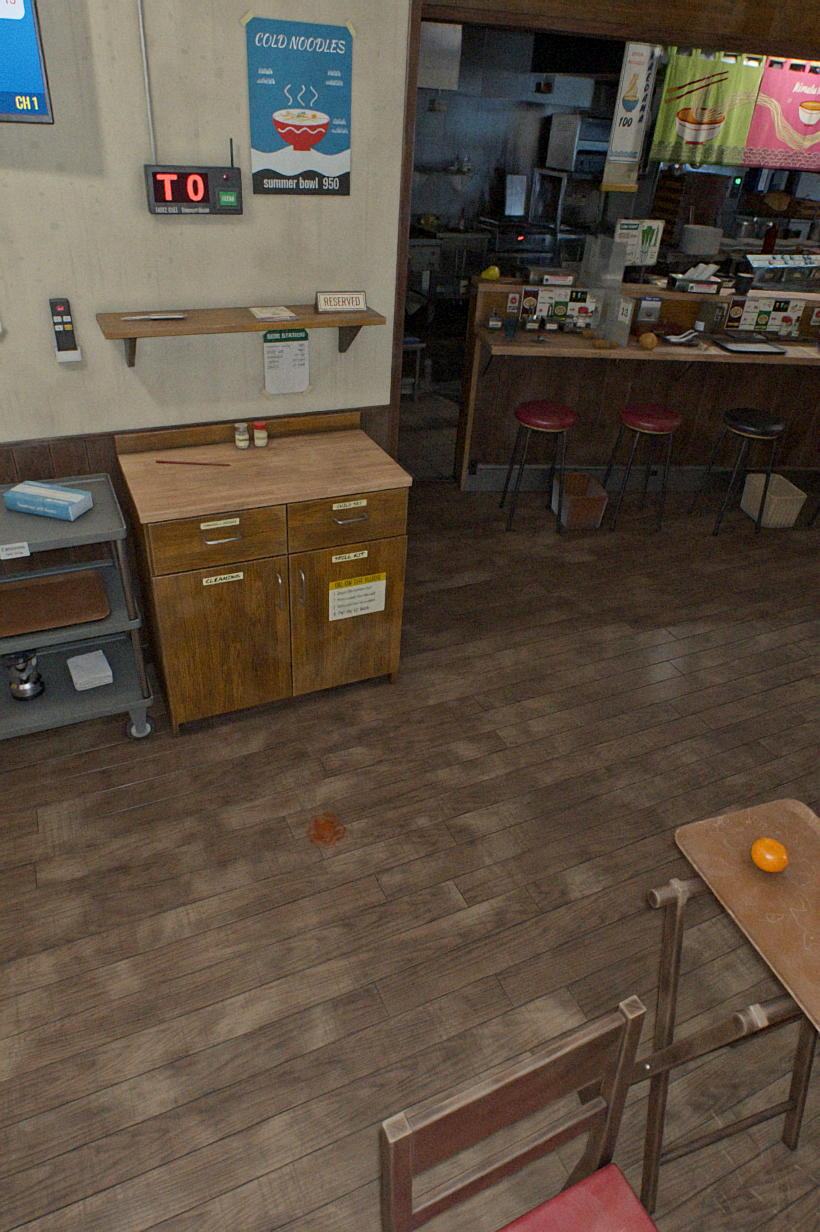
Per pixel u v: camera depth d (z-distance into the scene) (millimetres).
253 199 2223
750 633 3347
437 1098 1702
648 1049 1821
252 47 2019
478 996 1907
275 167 2197
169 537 2177
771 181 8634
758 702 2950
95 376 2295
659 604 3498
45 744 2527
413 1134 943
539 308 3917
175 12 1914
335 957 1970
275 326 2237
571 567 3728
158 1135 1603
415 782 2495
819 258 5863
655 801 2491
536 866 2248
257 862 2197
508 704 2849
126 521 2576
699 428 4361
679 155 4691
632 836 2364
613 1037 1077
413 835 2315
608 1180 1203
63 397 2287
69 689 2495
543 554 3818
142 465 2367
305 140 2193
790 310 4099
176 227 2176
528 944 2035
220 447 2521
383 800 2423
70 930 1981
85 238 2095
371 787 2465
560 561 3770
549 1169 1597
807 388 4311
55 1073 1690
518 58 6512
